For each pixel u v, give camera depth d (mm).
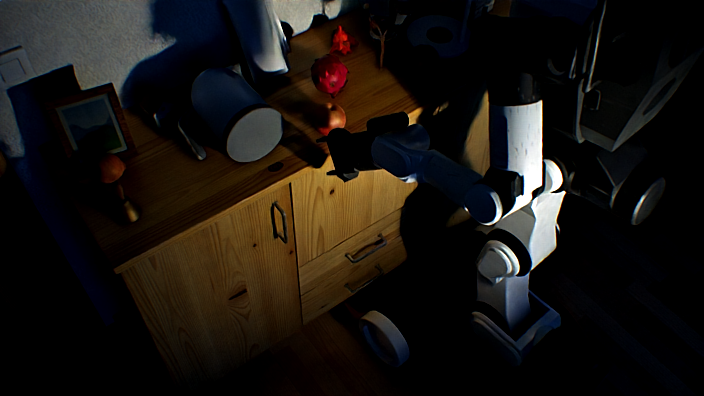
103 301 2167
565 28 1026
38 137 1601
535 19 1046
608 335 2282
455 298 2157
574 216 2600
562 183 1415
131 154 1590
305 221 1763
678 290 2399
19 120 1539
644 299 2373
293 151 1616
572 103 1210
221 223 1542
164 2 1568
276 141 1593
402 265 2444
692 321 2321
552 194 1554
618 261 2472
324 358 2210
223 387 2141
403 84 1774
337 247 1971
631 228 2569
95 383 2141
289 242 1784
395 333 2060
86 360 2190
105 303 2180
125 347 2221
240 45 1701
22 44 1422
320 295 2115
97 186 1537
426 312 2100
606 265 2460
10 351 2004
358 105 1721
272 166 1585
